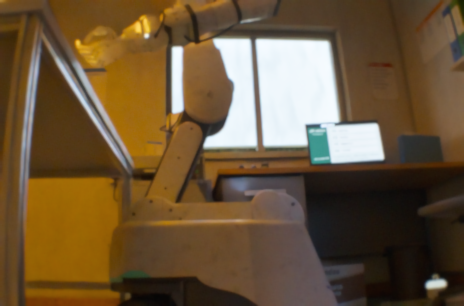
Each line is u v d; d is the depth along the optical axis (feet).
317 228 9.256
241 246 3.674
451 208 5.553
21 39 2.463
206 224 3.681
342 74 10.826
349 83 10.549
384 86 10.641
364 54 10.828
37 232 8.770
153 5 10.505
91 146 5.332
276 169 7.234
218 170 7.117
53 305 8.366
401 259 7.858
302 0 11.042
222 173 7.111
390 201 9.606
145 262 3.419
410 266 7.766
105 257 8.825
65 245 8.780
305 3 11.027
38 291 8.446
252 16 4.271
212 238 3.640
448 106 8.934
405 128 10.417
